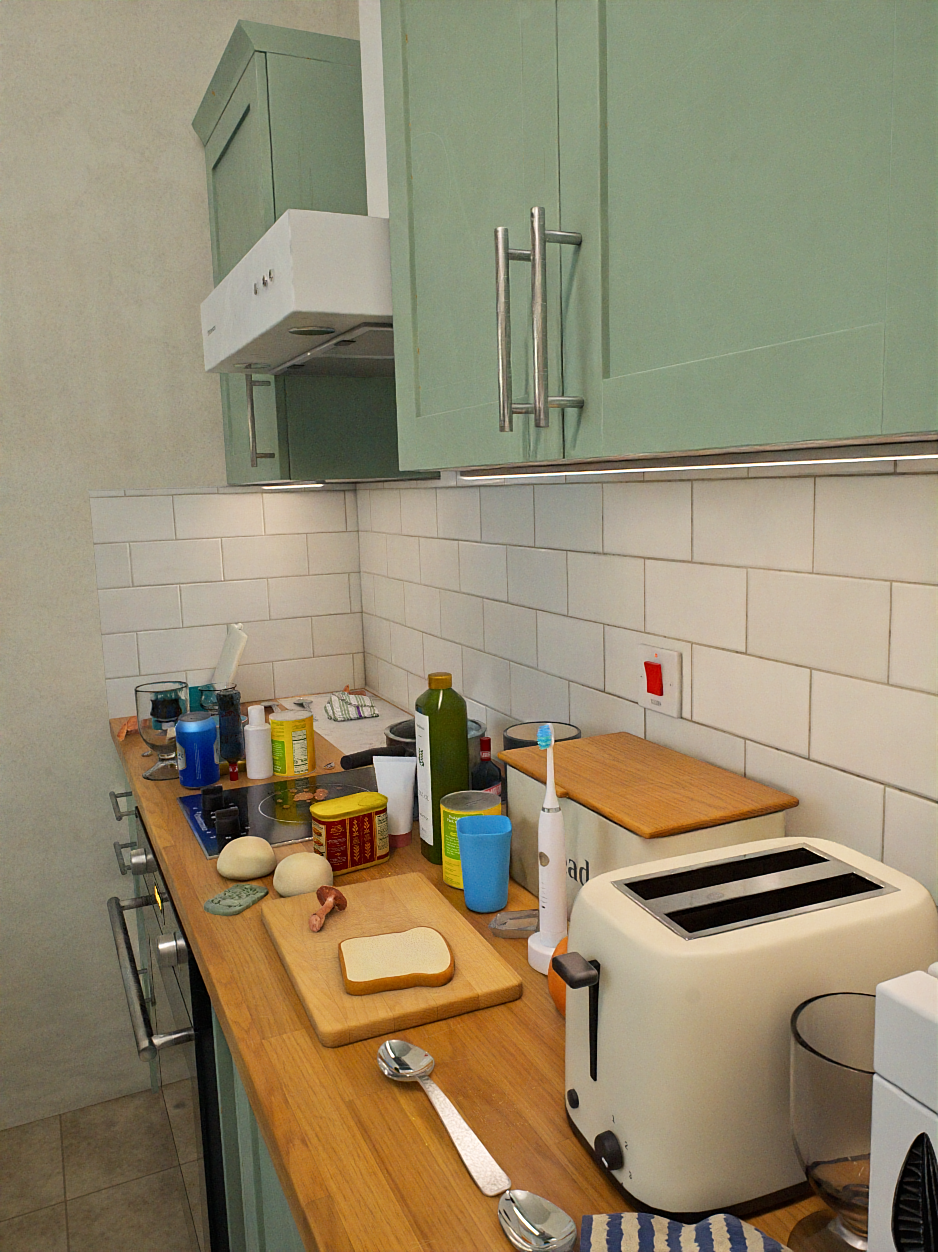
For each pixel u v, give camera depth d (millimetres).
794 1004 628
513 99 856
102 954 2192
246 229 1810
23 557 2024
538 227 742
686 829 931
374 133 1474
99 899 2174
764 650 1067
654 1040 614
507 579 1626
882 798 934
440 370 1054
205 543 2173
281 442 1708
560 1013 892
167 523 2133
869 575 924
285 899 1117
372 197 1506
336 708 2046
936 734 871
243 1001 930
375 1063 823
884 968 655
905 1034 408
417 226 1076
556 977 853
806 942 632
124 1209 1893
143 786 1627
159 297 2078
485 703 1751
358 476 1776
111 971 2205
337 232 1112
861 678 945
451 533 1822
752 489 1062
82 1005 2186
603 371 754
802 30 550
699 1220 625
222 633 2214
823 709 994
